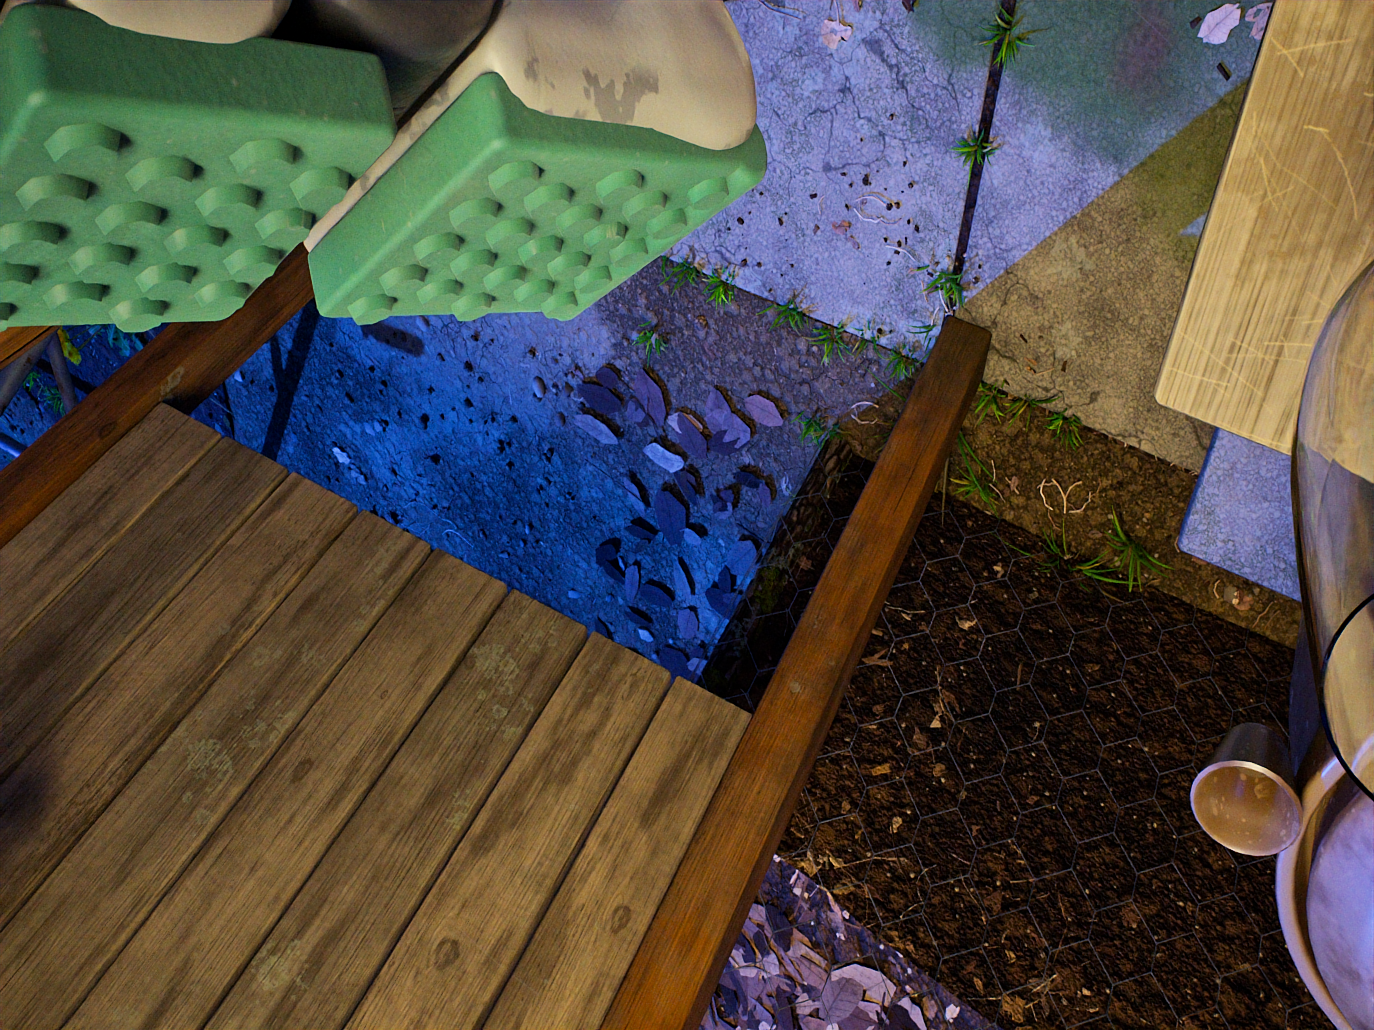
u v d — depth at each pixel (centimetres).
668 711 108.8
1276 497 108.2
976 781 131.4
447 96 7.0
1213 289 44.9
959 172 135.7
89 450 123.8
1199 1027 115.4
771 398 164.6
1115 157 126.7
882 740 133.9
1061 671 141.3
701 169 7.9
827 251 148.8
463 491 206.6
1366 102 39.5
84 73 5.1
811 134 142.1
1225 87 118.4
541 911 97.0
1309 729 74.1
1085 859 126.0
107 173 5.6
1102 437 143.9
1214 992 117.6
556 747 105.8
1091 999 116.7
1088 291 135.3
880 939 119.3
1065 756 133.8
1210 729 137.1
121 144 5.5
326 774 103.0
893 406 155.6
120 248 6.3
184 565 116.4
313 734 105.3
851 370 155.9
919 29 130.0
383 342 197.3
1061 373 141.8
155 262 6.6
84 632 110.8
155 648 110.1
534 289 8.9
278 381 215.7
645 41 7.5
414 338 193.6
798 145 143.6
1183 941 120.9
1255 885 125.0
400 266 7.8
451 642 112.3
